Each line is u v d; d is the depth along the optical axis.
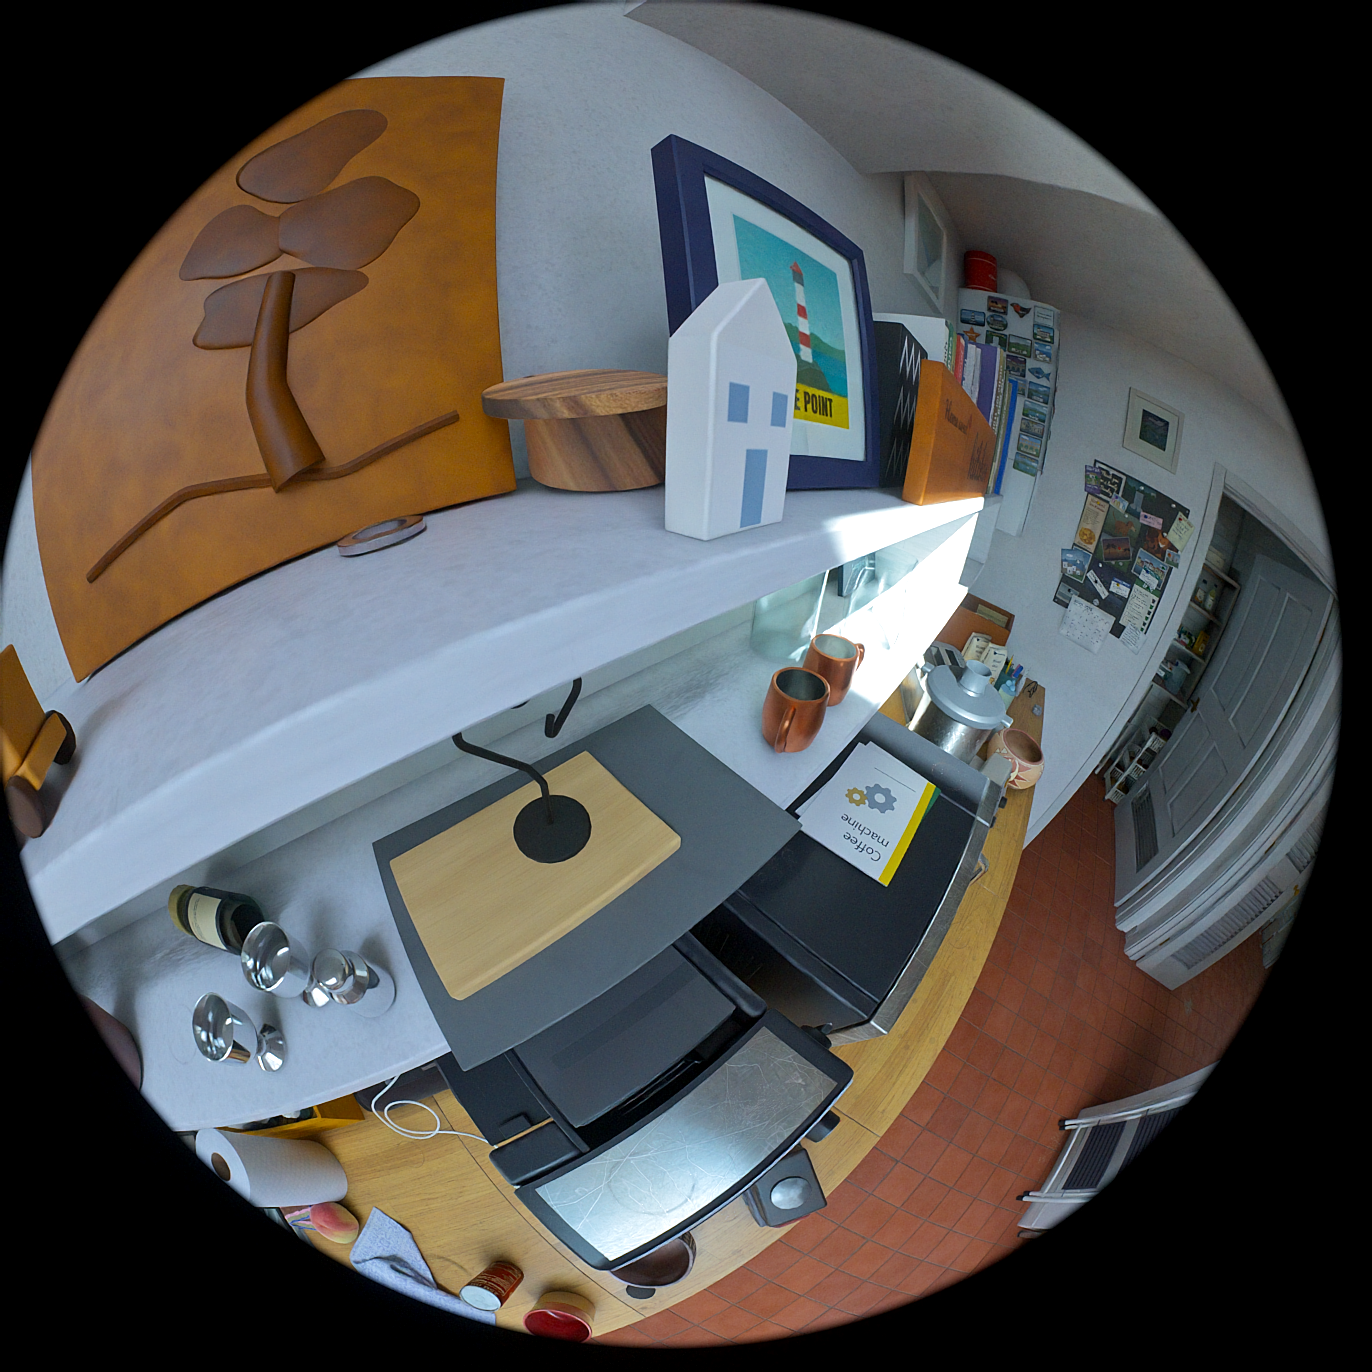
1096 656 0.974
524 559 0.104
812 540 0.137
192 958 0.095
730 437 0.103
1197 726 0.854
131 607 0.063
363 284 0.088
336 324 0.091
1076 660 1.053
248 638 0.071
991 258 0.432
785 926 0.374
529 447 0.177
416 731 0.068
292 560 0.129
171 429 0.054
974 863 0.409
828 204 0.244
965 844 0.443
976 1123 0.497
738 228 0.121
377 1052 0.113
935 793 0.511
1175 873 0.659
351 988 0.119
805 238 0.145
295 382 0.092
